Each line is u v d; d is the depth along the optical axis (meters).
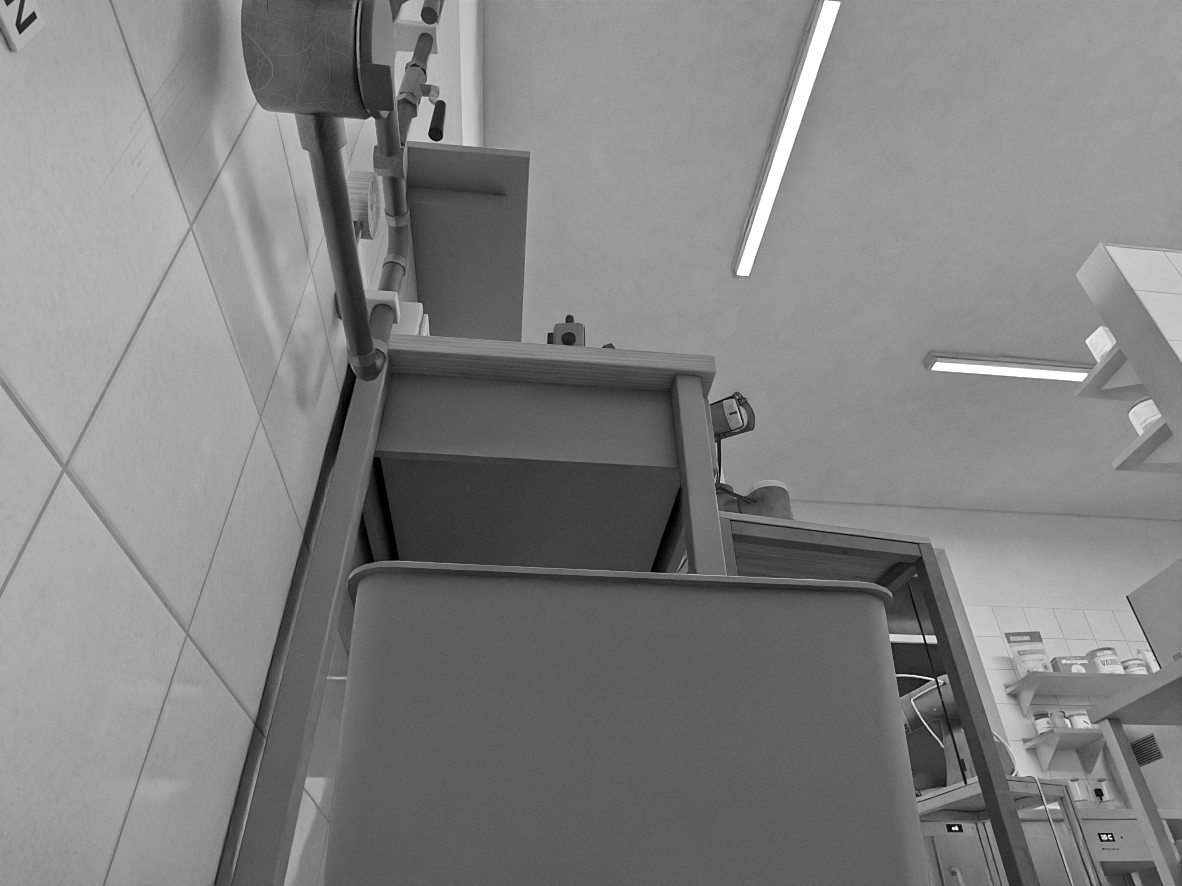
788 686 0.363
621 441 0.975
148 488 0.468
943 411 4.219
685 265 3.410
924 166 3.024
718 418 1.553
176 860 0.536
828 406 4.180
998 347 3.827
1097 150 2.968
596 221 3.222
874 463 4.599
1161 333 1.994
